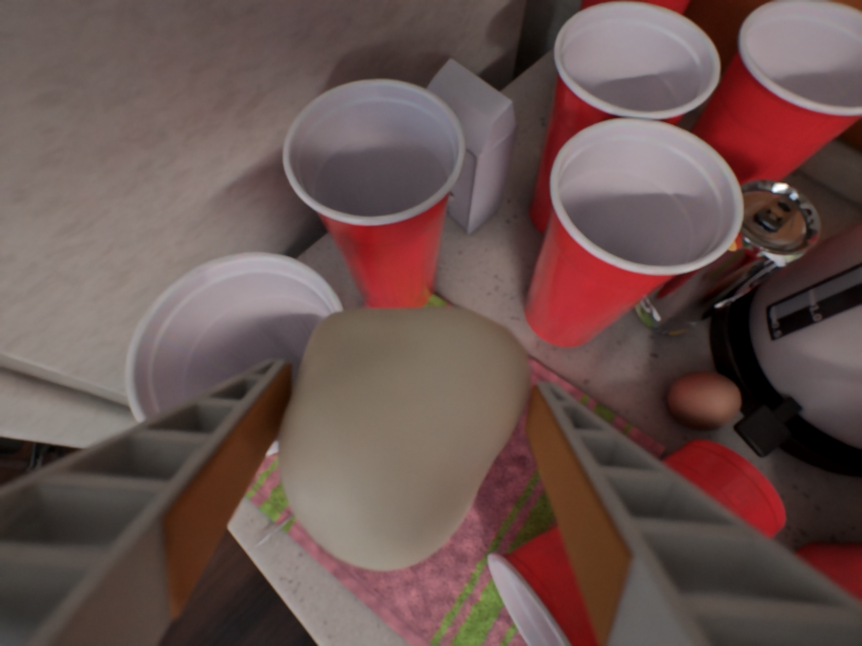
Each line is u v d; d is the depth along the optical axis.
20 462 1.031
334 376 0.085
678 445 0.339
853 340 0.263
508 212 0.420
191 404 0.078
